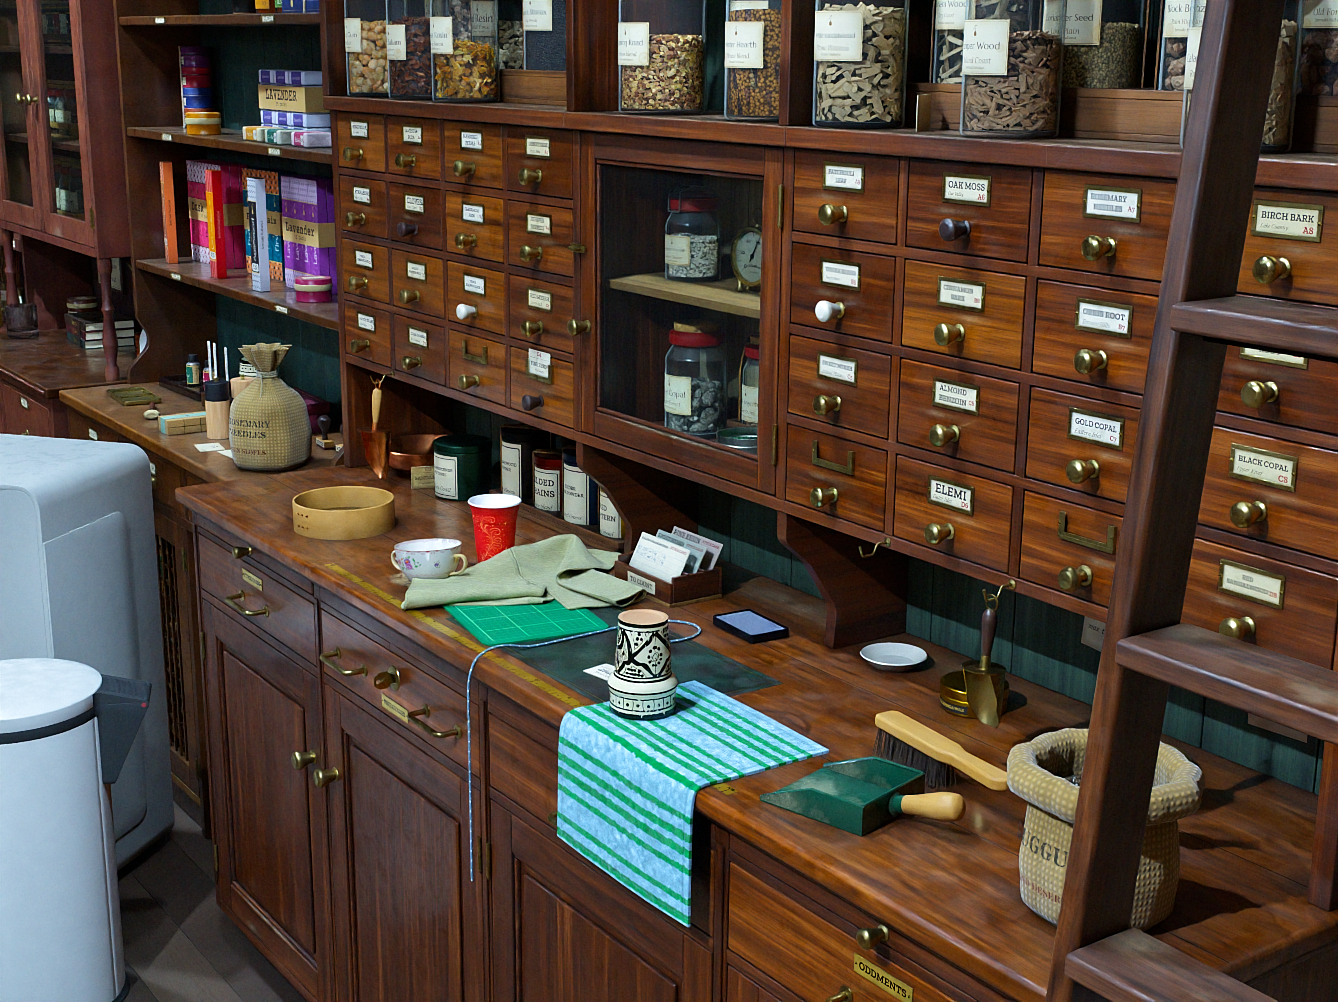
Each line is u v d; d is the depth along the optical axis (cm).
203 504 301.2
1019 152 178.0
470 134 272.3
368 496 293.9
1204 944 155.7
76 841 298.6
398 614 243.6
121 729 302.3
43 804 292.9
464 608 245.4
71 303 493.9
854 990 173.4
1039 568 185.8
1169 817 151.8
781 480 220.2
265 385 339.1
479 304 277.7
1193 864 171.0
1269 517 161.1
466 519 292.5
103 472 341.1
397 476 321.1
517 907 231.6
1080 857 132.3
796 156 209.0
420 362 297.0
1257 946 155.5
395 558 269.3
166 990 318.6
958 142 184.8
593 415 254.5
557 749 215.9
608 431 251.7
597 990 216.9
